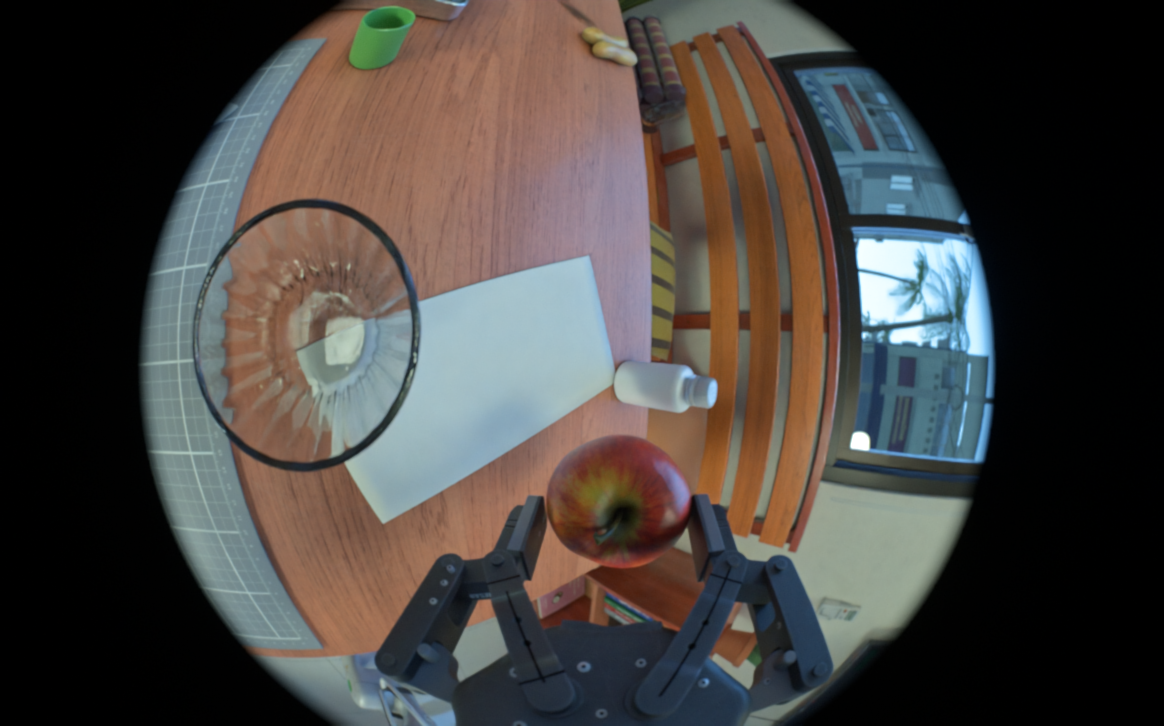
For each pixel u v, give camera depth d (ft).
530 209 0.674
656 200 2.805
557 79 0.674
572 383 0.796
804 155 1.610
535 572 0.759
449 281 0.568
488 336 0.630
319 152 0.340
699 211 2.715
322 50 0.224
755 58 1.657
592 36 0.685
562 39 0.659
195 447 0.214
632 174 0.918
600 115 0.803
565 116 0.711
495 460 0.664
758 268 2.196
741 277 2.471
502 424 0.669
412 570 0.526
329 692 1.375
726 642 1.710
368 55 0.286
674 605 2.097
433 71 0.440
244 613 0.193
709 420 2.639
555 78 0.668
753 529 2.266
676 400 0.754
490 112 0.563
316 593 0.362
